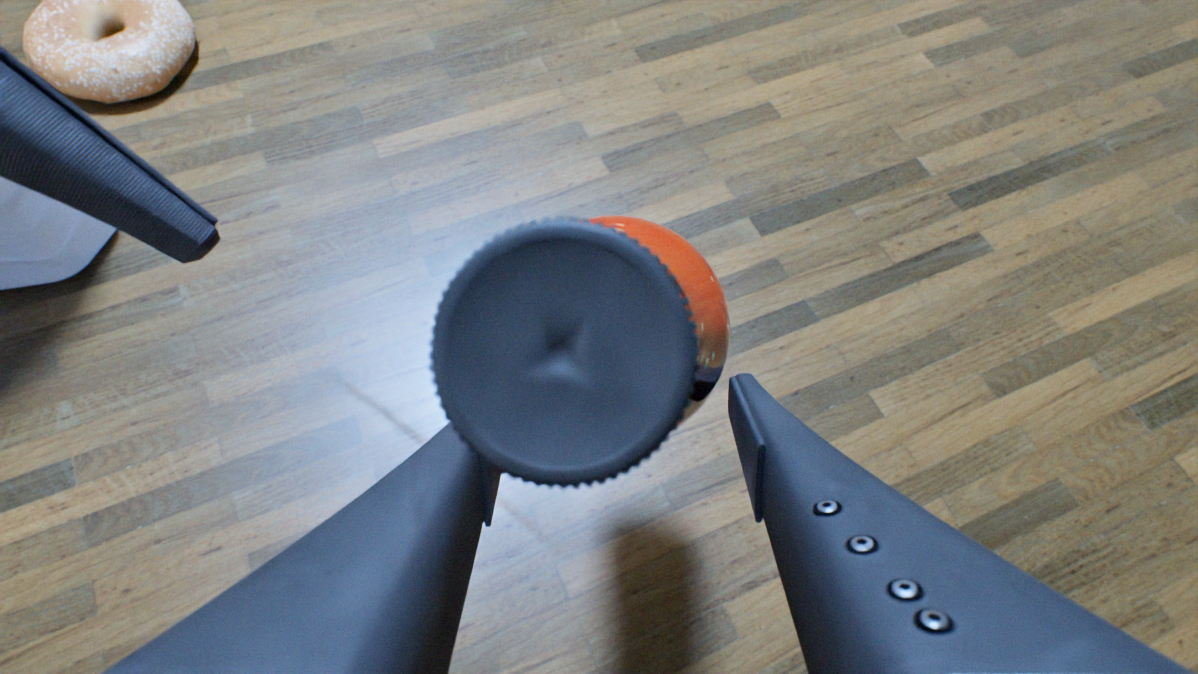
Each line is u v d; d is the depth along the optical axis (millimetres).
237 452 337
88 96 420
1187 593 333
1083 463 359
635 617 314
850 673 78
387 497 105
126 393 348
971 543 90
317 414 348
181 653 75
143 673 73
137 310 368
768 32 491
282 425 345
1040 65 491
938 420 366
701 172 432
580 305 68
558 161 429
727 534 333
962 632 74
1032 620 76
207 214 98
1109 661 70
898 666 72
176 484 329
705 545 330
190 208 97
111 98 420
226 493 328
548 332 68
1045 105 474
